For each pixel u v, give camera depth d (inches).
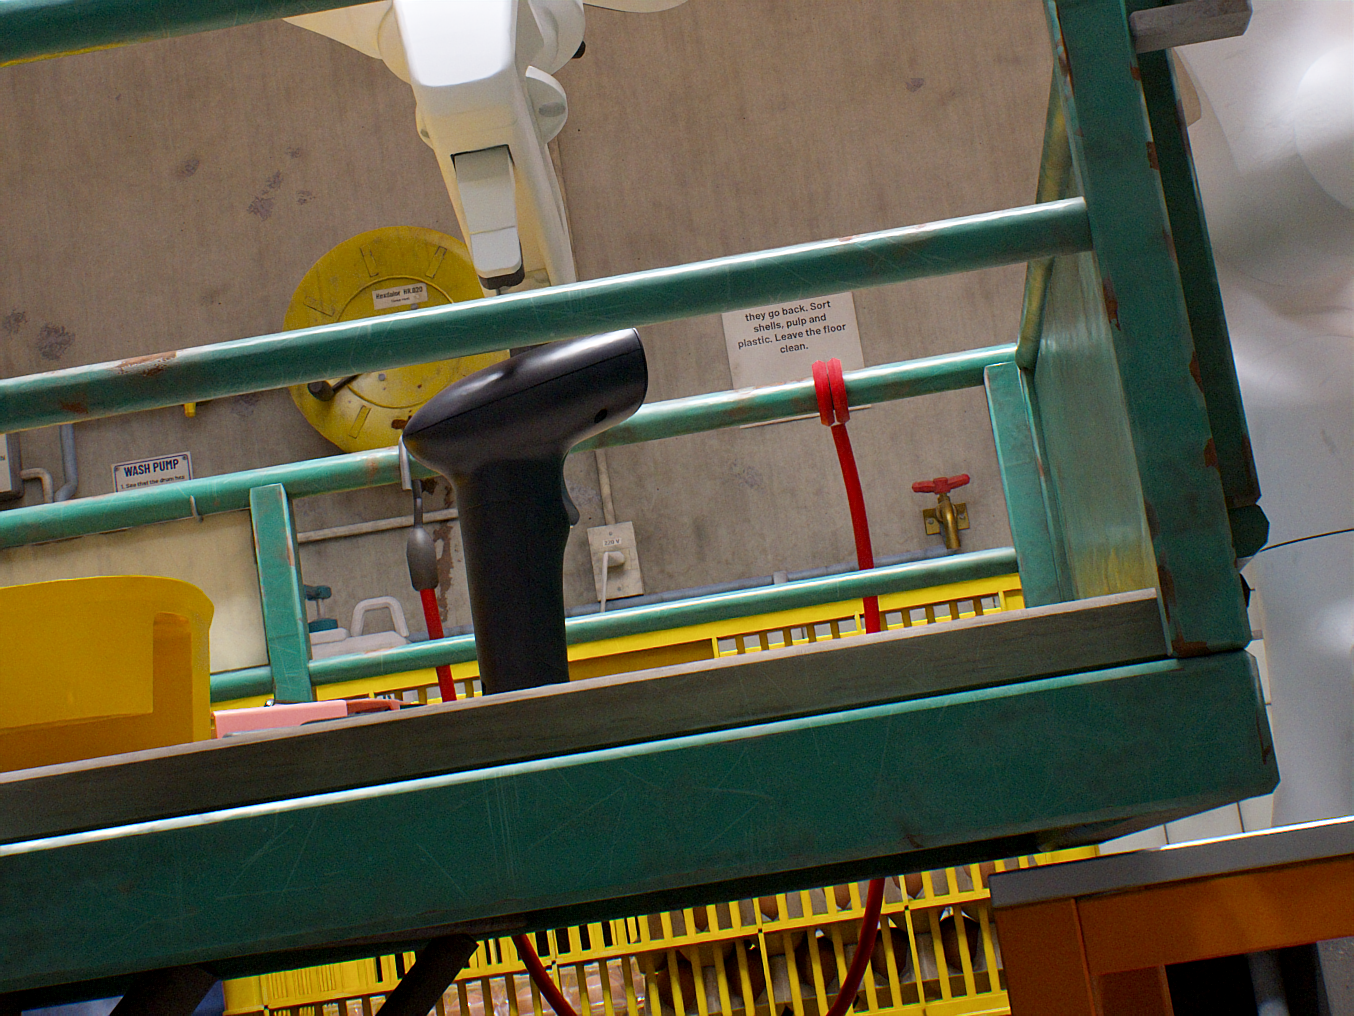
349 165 195.04
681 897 67.22
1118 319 33.59
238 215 195.06
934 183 190.87
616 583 185.90
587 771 33.09
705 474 188.25
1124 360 33.49
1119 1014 67.89
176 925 33.17
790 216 191.34
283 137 195.91
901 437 187.52
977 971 80.83
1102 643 33.70
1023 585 68.53
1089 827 42.96
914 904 79.13
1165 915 54.10
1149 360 33.46
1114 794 32.46
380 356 34.56
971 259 34.15
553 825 32.99
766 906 81.98
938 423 187.48
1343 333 63.38
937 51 192.75
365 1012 80.26
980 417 187.29
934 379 69.78
